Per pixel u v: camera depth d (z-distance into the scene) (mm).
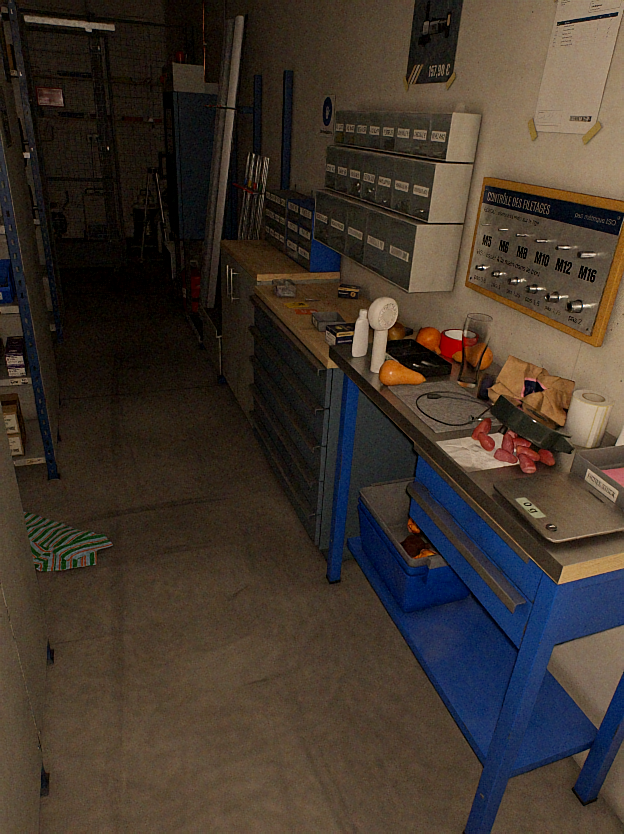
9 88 2437
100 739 1566
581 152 1347
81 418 3157
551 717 1475
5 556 1264
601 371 1361
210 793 1458
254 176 3507
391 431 2045
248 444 3008
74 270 5939
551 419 1296
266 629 1933
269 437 2603
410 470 2158
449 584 1745
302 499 2195
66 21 4922
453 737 1628
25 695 1308
